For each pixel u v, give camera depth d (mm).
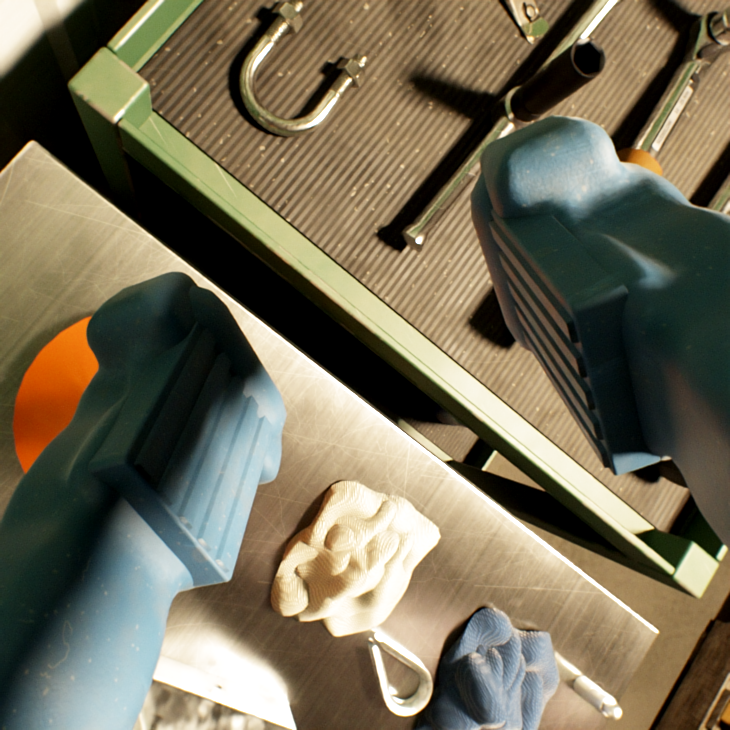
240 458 94
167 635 338
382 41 399
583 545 524
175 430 81
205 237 708
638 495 446
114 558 72
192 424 84
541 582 401
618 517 444
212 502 84
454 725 359
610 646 414
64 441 83
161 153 327
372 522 351
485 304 416
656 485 451
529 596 399
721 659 1451
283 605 343
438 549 382
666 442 65
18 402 308
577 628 408
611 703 376
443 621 382
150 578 77
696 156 466
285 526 356
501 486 652
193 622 342
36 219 324
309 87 385
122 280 335
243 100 367
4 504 317
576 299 60
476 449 796
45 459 81
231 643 347
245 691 343
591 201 77
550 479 391
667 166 458
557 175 77
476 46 417
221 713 314
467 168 392
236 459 92
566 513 540
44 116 464
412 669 376
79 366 300
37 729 57
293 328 734
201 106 367
